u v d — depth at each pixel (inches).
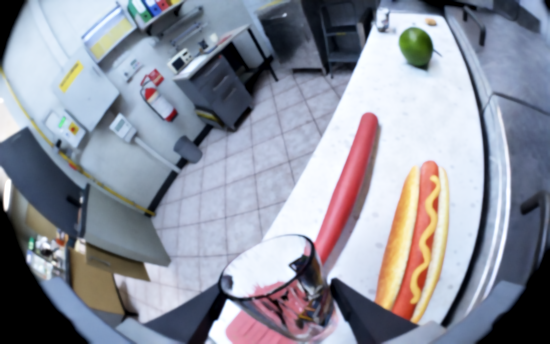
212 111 62.70
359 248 5.51
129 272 26.47
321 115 59.88
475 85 6.73
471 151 5.28
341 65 74.11
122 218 41.48
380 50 12.82
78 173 33.59
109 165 45.30
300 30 58.06
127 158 51.70
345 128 9.50
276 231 7.33
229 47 78.74
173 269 40.37
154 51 52.97
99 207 33.75
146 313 27.16
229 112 66.43
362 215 6.34
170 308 29.48
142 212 57.49
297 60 71.55
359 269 4.94
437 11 14.09
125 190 51.16
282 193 47.12
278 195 47.17
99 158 41.62
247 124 73.02
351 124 9.50
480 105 5.99
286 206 7.99
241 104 70.23
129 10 37.07
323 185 7.96
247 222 44.97
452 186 5.06
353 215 6.51
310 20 54.90
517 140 2.77
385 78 10.61
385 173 7.02
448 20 11.46
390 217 5.75
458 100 7.06
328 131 9.85
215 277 35.90
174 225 53.05
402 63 10.83
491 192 3.47
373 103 9.76
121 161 49.60
